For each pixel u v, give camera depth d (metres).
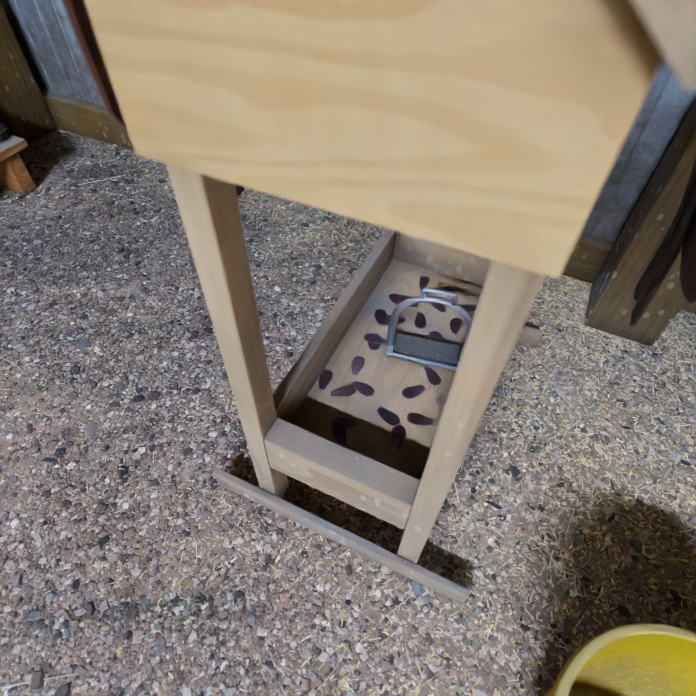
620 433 0.873
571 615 0.684
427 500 0.526
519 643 0.661
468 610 0.687
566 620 0.680
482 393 0.358
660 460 0.840
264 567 0.721
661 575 0.720
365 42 0.203
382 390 0.740
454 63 0.193
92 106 1.449
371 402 0.726
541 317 1.055
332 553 0.735
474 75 0.193
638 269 0.900
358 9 0.195
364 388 0.741
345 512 0.775
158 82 0.264
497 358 0.326
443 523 0.766
